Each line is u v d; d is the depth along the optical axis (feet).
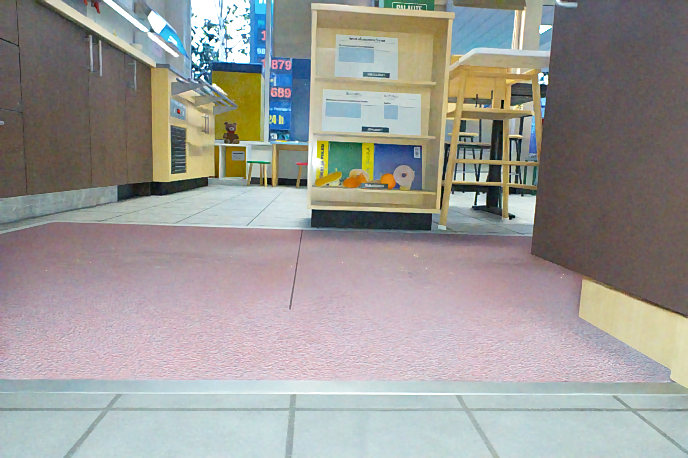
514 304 3.088
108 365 1.952
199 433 1.496
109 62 7.912
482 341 2.399
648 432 1.609
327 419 1.609
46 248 4.269
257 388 1.797
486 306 3.017
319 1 16.664
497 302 3.118
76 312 2.586
